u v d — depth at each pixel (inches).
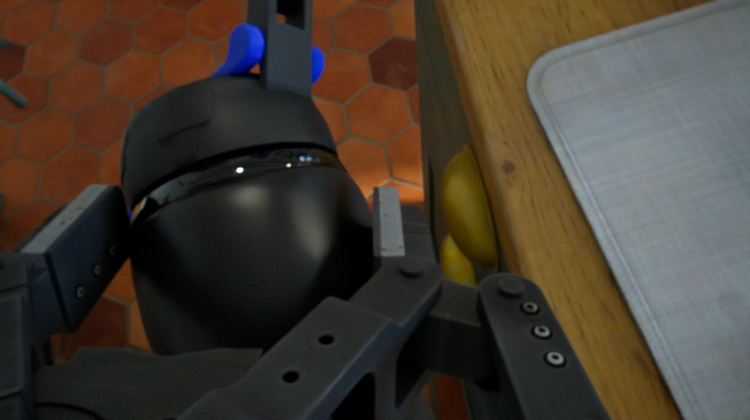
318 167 6.01
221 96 5.89
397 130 53.62
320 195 5.74
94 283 5.41
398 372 4.45
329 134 6.70
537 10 12.59
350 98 55.75
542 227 10.58
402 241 4.83
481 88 11.95
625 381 9.36
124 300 50.00
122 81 59.97
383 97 55.29
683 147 10.72
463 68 12.38
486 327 3.91
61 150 57.35
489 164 11.44
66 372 3.44
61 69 61.65
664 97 11.19
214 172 5.58
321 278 5.38
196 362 3.57
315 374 3.10
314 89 56.64
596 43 11.88
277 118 5.99
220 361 3.58
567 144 11.03
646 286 9.78
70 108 59.32
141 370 3.45
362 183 51.81
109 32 62.99
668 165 10.61
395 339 3.71
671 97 11.17
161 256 5.48
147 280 5.62
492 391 4.27
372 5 60.18
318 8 60.82
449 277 21.19
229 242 5.29
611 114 11.17
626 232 10.19
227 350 3.67
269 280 5.22
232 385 3.03
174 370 3.45
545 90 11.57
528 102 11.68
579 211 10.62
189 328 5.28
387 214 5.27
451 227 15.60
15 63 62.80
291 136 6.01
